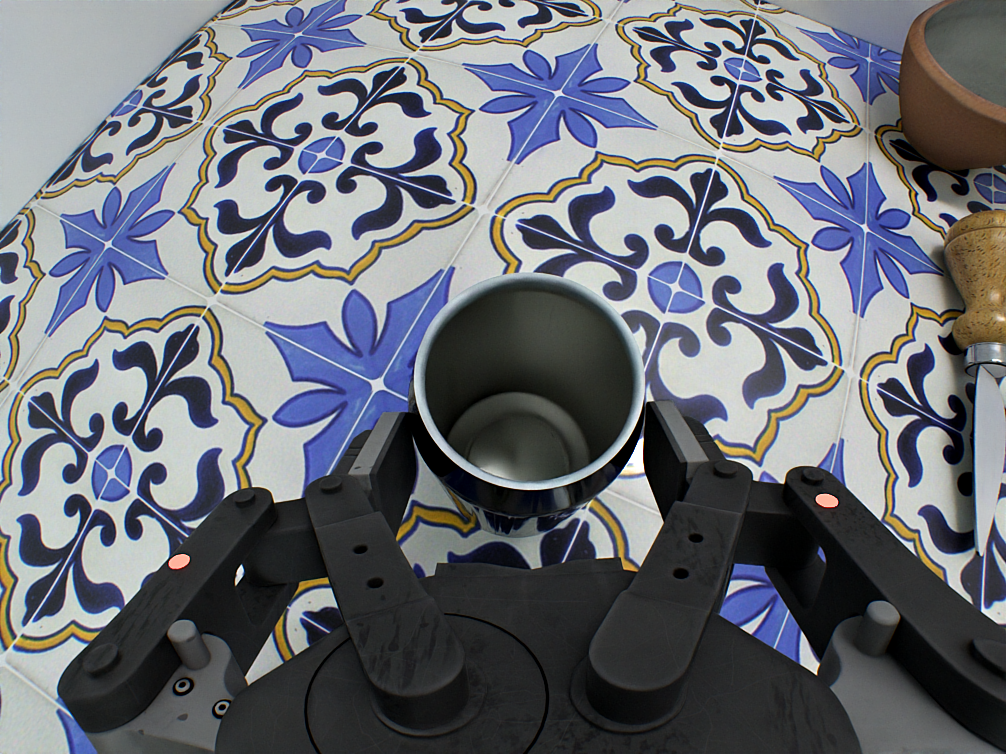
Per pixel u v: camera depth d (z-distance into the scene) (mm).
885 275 279
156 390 256
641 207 294
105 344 267
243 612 88
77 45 300
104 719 55
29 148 300
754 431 244
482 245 284
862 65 362
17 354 265
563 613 73
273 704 57
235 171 311
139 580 218
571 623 71
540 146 311
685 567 71
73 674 57
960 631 55
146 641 64
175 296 277
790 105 334
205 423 249
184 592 75
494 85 334
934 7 286
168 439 246
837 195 301
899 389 250
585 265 279
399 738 53
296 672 63
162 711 60
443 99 329
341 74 344
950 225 296
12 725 192
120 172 319
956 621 56
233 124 329
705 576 69
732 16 379
